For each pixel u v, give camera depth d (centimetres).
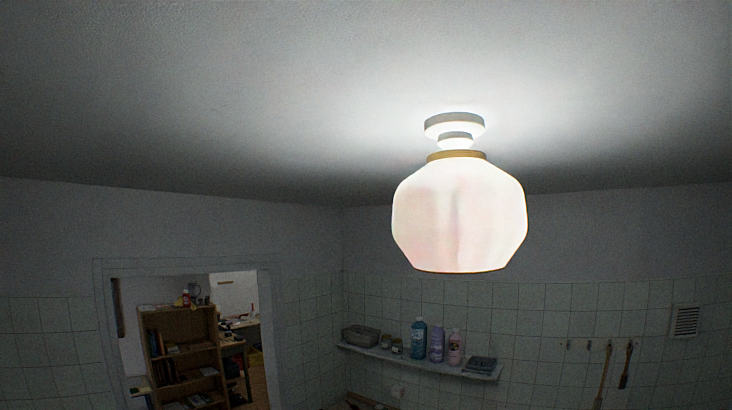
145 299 214.2
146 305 208.7
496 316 146.8
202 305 243.2
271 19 19.8
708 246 76.9
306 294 183.4
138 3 13.8
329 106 38.7
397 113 41.6
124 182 84.7
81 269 77.5
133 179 80.7
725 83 15.3
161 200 112.0
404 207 39.1
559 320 125.5
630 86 24.8
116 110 30.2
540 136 48.4
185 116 37.1
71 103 24.2
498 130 47.1
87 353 72.4
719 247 72.1
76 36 13.8
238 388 329.7
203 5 16.4
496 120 42.6
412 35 22.9
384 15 20.2
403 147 59.7
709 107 22.0
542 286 133.4
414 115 42.3
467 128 41.4
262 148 57.7
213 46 22.1
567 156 61.0
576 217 125.4
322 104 37.9
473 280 156.6
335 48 24.9
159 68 23.5
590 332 114.2
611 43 18.5
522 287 139.9
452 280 164.2
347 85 32.7
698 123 28.0
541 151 58.5
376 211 199.4
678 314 80.8
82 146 41.0
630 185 99.2
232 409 275.9
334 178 95.3
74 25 12.5
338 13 19.8
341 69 28.9
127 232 97.3
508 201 34.7
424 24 21.2
